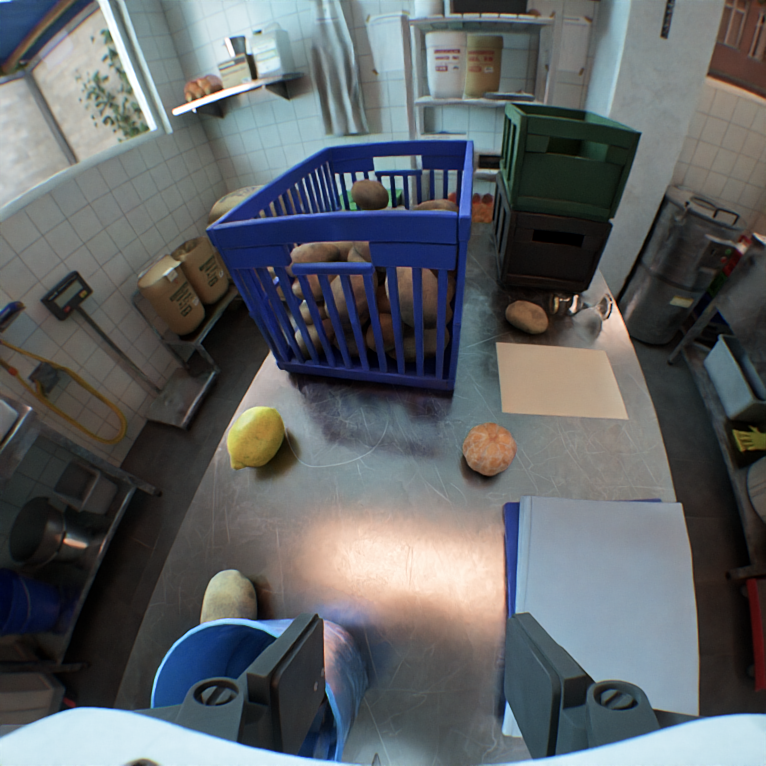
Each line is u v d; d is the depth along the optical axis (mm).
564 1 767
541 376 473
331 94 1308
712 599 787
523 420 429
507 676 72
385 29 1043
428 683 246
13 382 850
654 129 877
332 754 150
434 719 222
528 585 271
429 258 289
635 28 603
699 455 1167
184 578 324
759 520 785
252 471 417
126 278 1355
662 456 364
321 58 1170
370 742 210
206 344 1988
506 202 538
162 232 1517
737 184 1100
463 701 231
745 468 925
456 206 529
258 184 1900
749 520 800
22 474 889
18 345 858
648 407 415
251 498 392
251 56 1085
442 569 321
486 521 350
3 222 690
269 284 364
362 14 991
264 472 415
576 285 579
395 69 1208
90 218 1068
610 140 348
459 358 511
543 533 301
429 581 314
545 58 1010
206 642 178
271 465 421
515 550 312
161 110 1238
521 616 77
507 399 453
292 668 57
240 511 381
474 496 370
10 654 601
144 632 277
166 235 1551
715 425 1088
